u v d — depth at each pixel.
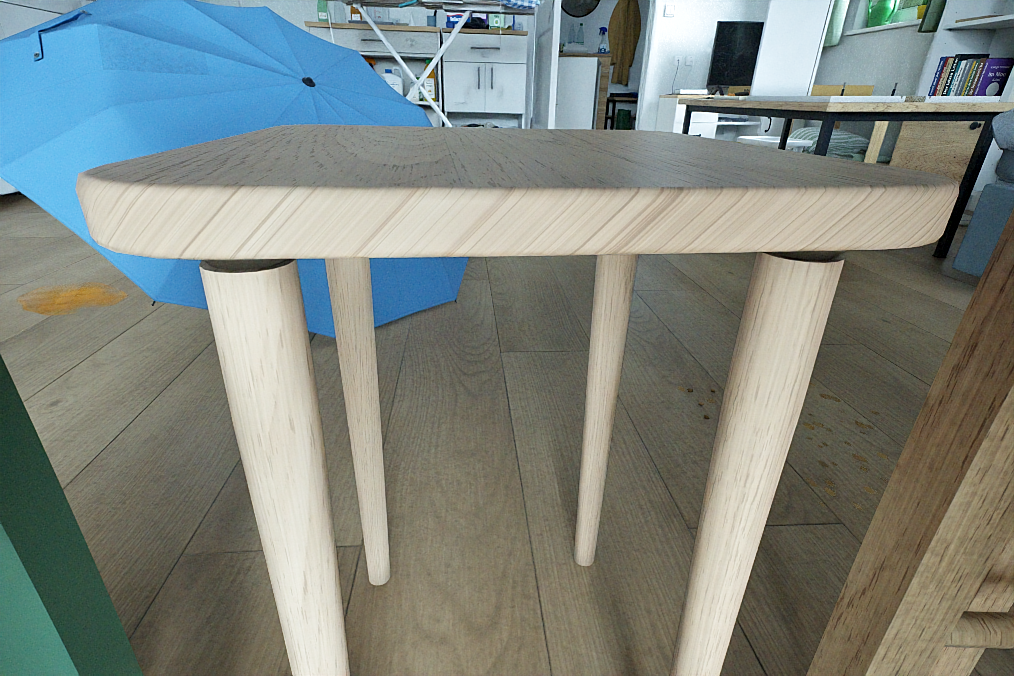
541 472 0.742
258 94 1.093
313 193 0.157
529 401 0.913
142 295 1.328
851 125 3.755
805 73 1.972
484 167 0.208
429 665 0.492
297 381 0.216
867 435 0.846
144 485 0.704
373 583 0.568
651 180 0.185
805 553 0.624
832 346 1.147
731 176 0.198
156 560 0.595
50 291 1.337
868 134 3.603
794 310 0.227
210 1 3.898
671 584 0.578
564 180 0.181
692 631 0.319
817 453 0.799
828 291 0.225
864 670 0.311
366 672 0.485
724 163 0.236
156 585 0.566
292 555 0.245
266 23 1.286
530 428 0.839
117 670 0.295
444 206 0.163
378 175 0.181
